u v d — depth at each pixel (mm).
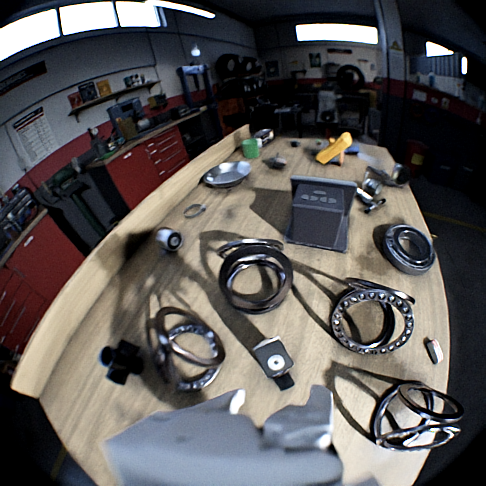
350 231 341
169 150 2193
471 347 392
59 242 1145
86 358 219
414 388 104
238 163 589
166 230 382
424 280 220
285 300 270
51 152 1236
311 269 300
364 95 2541
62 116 1209
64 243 1193
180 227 451
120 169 1632
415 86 1195
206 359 170
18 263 762
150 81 1986
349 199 309
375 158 558
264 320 253
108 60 1374
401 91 1332
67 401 140
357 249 307
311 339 217
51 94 942
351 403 137
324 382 169
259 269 321
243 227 408
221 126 3952
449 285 786
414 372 130
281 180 527
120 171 1638
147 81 1974
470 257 823
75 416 122
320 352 201
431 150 1592
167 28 1843
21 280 778
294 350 211
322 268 296
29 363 136
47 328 201
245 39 4045
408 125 1627
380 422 98
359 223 351
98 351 232
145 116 2309
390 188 417
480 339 371
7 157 742
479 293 588
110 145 1673
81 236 1827
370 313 219
